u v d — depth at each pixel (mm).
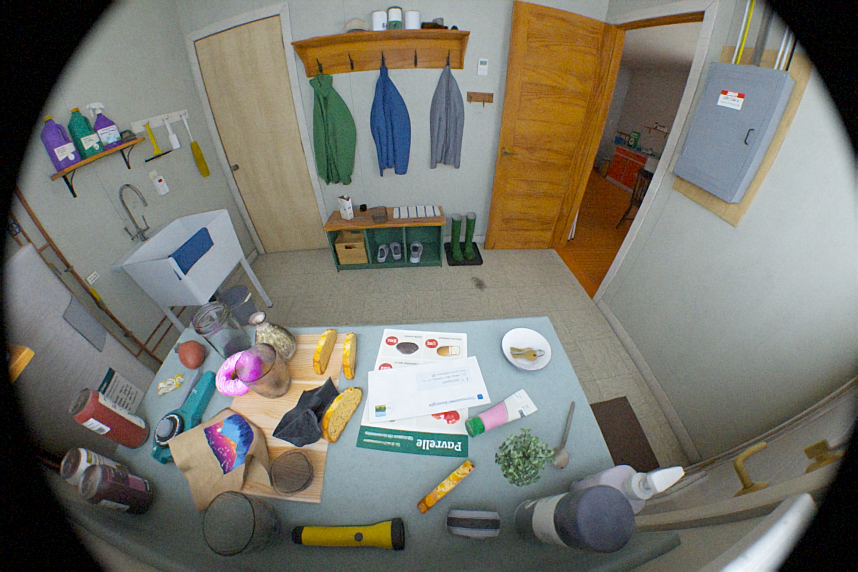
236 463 316
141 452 289
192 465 273
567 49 1284
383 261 2134
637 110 4047
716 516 179
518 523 269
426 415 413
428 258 2207
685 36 1575
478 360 500
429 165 1980
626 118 4408
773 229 595
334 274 2136
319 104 1497
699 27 1266
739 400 734
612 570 175
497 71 1505
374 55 1367
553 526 184
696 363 994
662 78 3211
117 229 877
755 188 636
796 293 519
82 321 475
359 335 544
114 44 547
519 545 261
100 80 560
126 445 268
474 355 510
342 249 2022
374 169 1961
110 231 833
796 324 517
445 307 1851
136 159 934
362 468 343
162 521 219
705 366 939
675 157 1027
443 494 286
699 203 929
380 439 379
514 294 1967
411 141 1834
